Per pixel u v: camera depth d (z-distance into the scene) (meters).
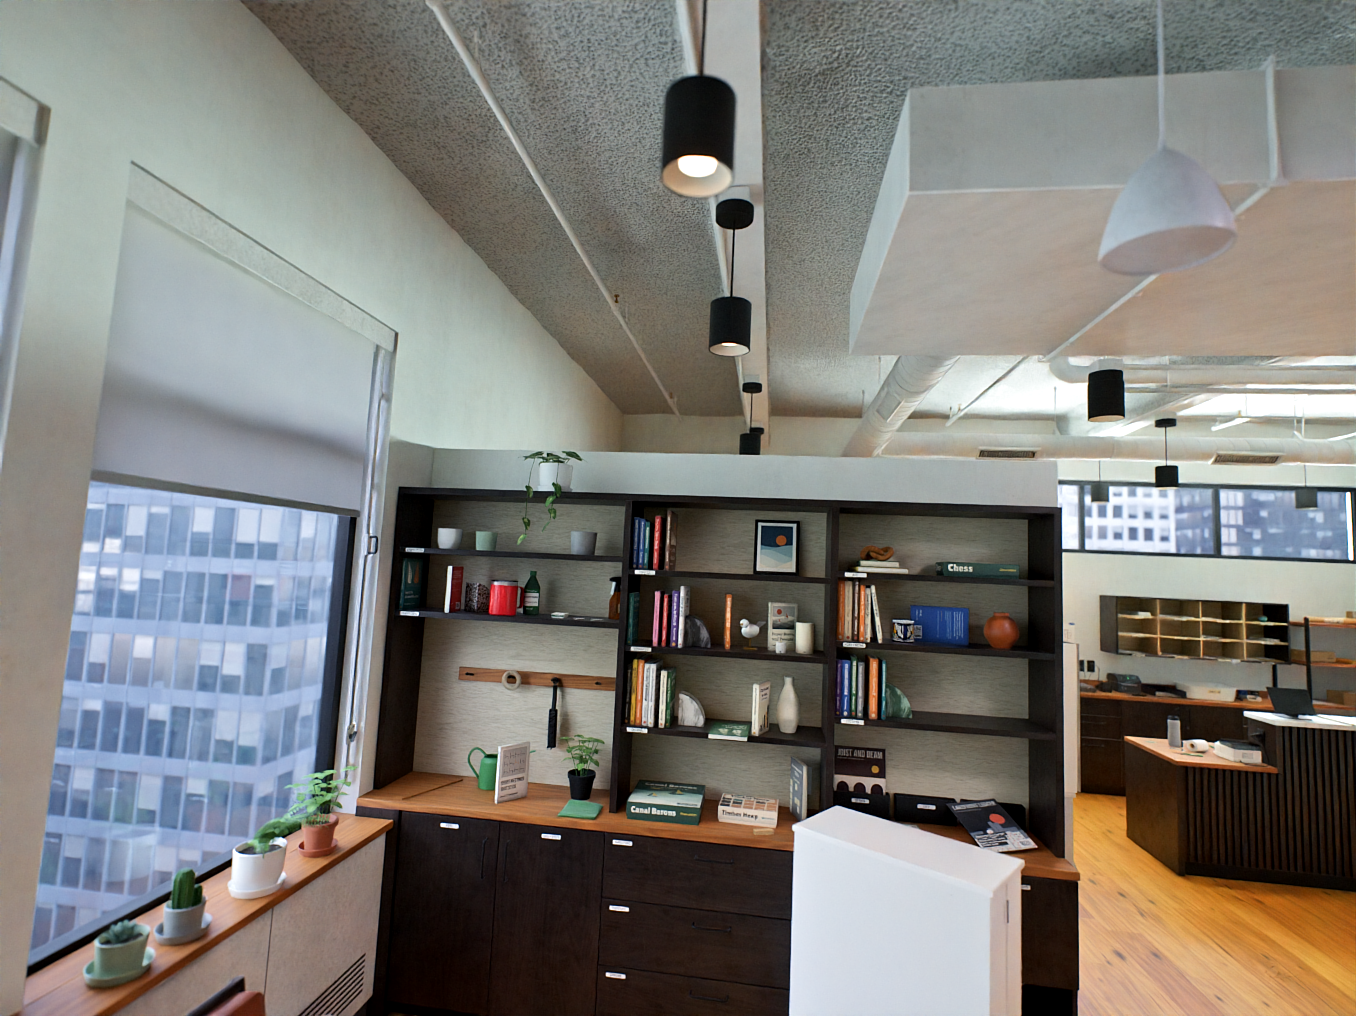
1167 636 6.374
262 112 2.224
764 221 2.657
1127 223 1.361
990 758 2.891
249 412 2.291
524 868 2.724
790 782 2.944
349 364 2.818
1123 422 5.569
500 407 4.220
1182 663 6.613
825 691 2.842
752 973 2.565
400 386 3.092
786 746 3.013
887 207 2.135
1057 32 2.120
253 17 2.174
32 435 1.567
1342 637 6.444
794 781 2.897
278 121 2.296
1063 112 1.768
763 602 3.090
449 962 2.728
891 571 2.770
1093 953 3.511
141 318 1.892
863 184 2.966
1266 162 1.686
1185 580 6.683
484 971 2.705
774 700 3.040
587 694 3.160
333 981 2.499
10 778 1.544
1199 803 4.541
